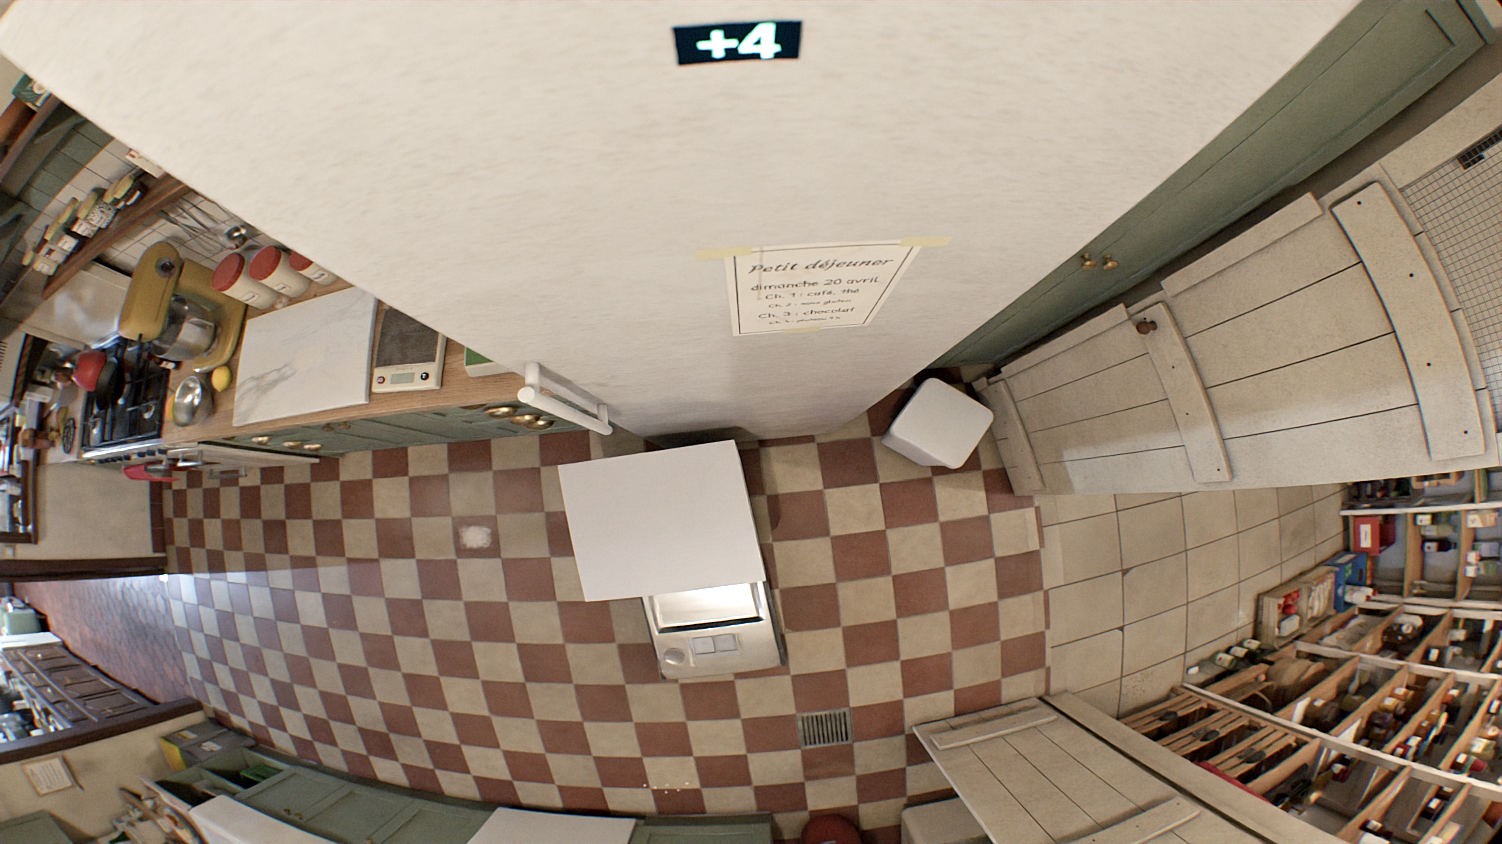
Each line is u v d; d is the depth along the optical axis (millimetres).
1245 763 772
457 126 177
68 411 941
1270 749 765
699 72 170
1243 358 643
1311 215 395
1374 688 848
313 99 128
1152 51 130
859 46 157
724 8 133
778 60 165
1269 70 112
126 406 958
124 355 1002
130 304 627
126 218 432
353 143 166
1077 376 1180
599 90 173
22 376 615
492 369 862
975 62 162
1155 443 945
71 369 814
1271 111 302
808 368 743
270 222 201
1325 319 445
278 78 108
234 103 108
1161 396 892
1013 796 931
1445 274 206
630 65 160
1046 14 124
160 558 1624
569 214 274
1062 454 1348
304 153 159
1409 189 237
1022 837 731
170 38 56
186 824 542
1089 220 311
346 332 925
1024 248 364
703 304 451
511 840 1134
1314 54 178
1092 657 1576
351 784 1302
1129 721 1370
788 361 691
